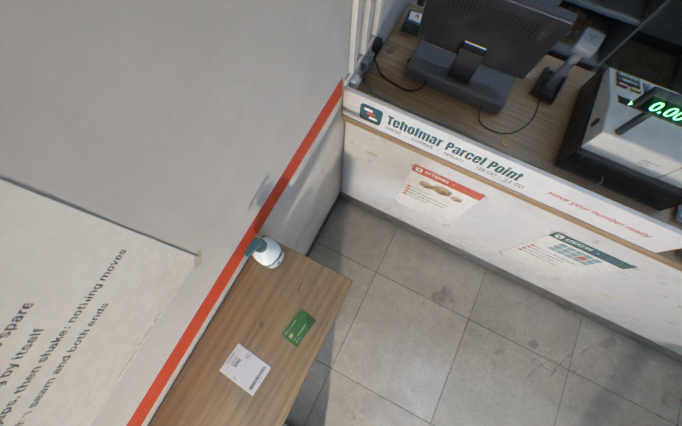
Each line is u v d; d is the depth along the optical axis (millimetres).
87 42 258
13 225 268
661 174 894
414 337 1738
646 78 2291
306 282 857
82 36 252
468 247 1695
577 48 957
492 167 960
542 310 1791
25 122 243
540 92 1094
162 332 609
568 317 1781
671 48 2327
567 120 1095
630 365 1711
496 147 1059
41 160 266
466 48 943
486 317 1775
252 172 654
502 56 934
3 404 342
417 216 1649
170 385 774
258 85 524
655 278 1121
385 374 1681
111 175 338
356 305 1785
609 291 1375
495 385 1672
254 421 757
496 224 1322
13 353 324
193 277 624
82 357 426
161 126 371
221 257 705
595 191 1016
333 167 1381
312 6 570
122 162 343
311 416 1617
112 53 280
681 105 722
